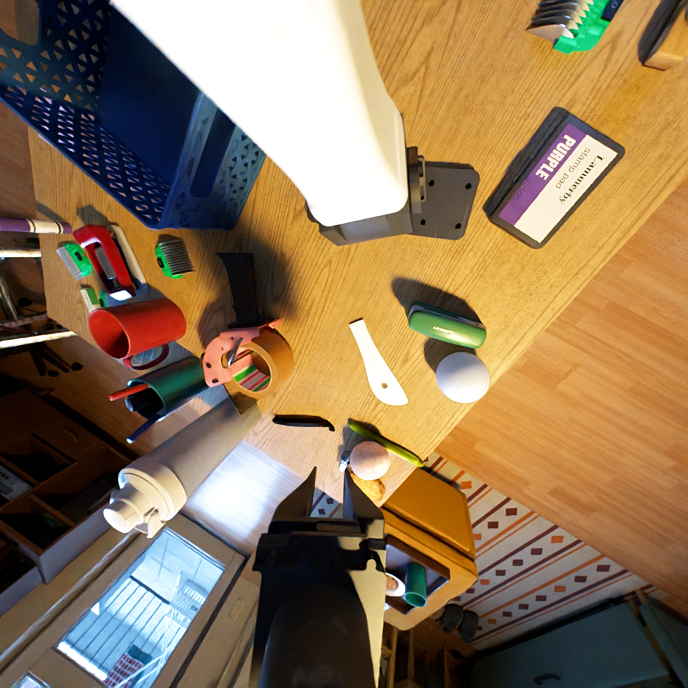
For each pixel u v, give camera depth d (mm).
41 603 1462
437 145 268
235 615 1738
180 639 1668
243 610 1796
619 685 1096
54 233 430
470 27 232
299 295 371
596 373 960
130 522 279
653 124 222
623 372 934
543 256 276
